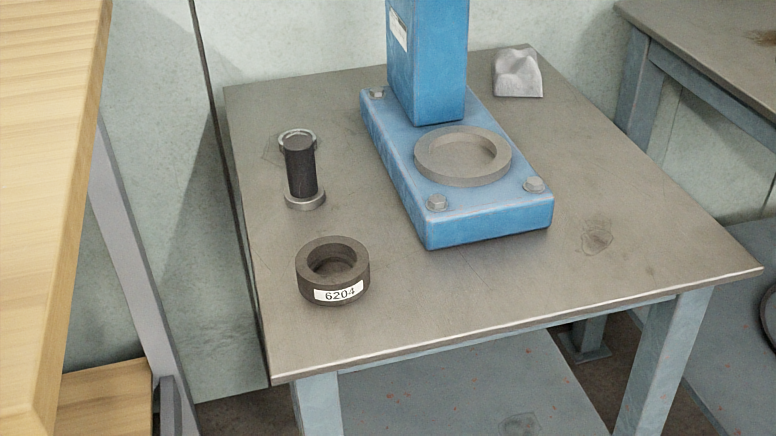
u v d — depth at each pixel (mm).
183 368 1382
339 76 1009
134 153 1077
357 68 1028
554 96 942
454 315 622
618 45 1192
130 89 1015
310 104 944
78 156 568
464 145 764
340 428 688
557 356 1125
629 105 1155
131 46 978
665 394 812
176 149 1092
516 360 1121
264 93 973
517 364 1114
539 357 1124
